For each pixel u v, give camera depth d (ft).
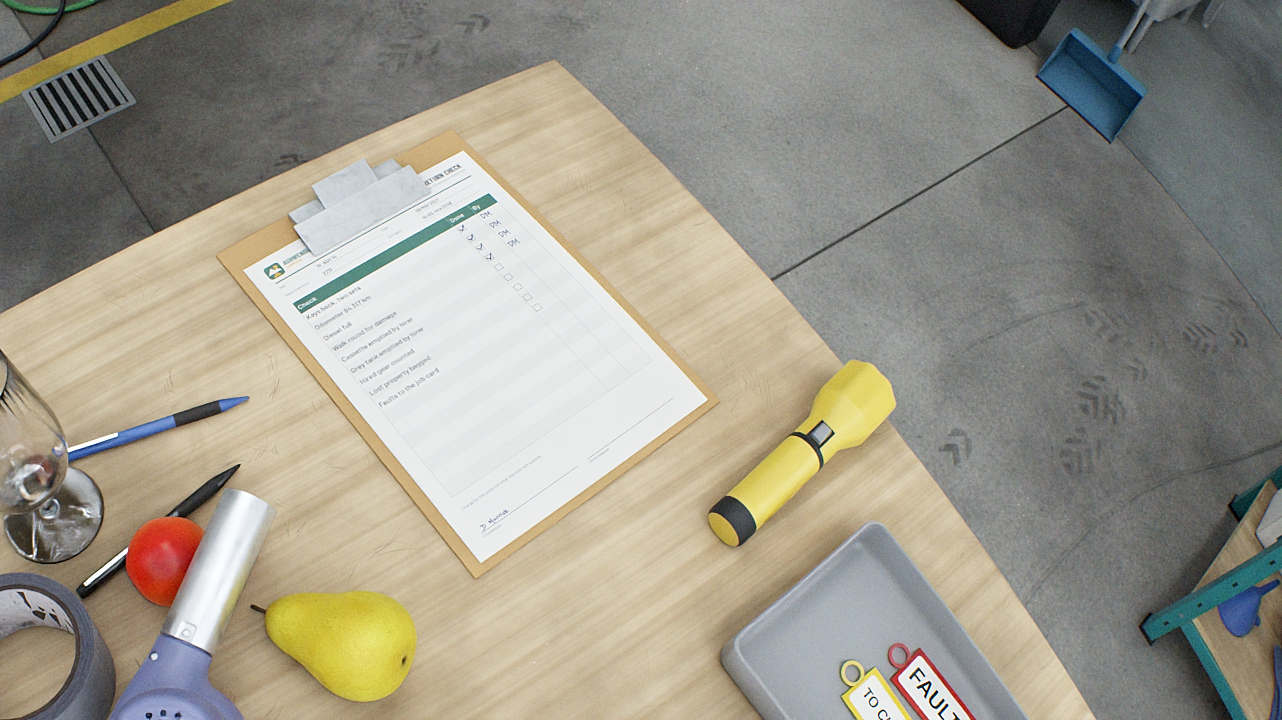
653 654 2.086
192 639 1.918
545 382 2.347
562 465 2.258
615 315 2.421
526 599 2.147
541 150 2.665
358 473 2.278
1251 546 4.313
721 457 2.272
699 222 2.557
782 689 2.031
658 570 2.164
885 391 2.157
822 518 2.201
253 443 2.315
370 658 1.894
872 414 2.156
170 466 2.297
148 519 2.245
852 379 2.174
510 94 2.759
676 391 2.330
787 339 2.402
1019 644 2.047
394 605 1.968
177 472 2.290
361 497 2.254
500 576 2.170
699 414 2.308
